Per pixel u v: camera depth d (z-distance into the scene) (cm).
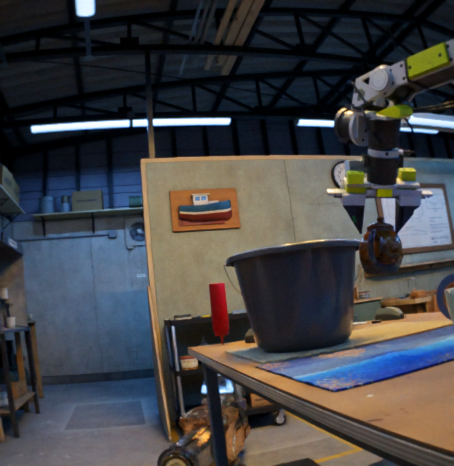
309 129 760.1
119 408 403.9
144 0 386.5
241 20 360.5
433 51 59.5
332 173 396.3
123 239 637.5
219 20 405.5
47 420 352.6
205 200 357.3
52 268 603.6
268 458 231.7
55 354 581.9
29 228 604.8
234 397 218.9
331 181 397.2
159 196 355.7
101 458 248.2
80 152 654.1
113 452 261.2
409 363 61.5
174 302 343.1
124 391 501.3
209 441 168.4
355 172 76.0
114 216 640.1
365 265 78.9
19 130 563.7
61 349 585.6
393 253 76.2
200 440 163.6
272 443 259.5
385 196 75.6
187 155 695.8
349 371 63.2
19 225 601.6
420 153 816.6
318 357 84.9
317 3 443.4
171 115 531.0
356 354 80.5
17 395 347.1
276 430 288.1
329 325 96.7
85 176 649.6
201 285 350.8
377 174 74.9
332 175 396.3
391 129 71.1
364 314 335.1
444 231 419.5
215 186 368.9
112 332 608.9
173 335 291.2
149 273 342.4
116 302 618.3
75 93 519.8
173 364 329.5
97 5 373.2
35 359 470.7
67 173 643.3
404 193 76.0
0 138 539.1
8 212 543.1
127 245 635.1
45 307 590.9
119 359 604.0
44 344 580.5
